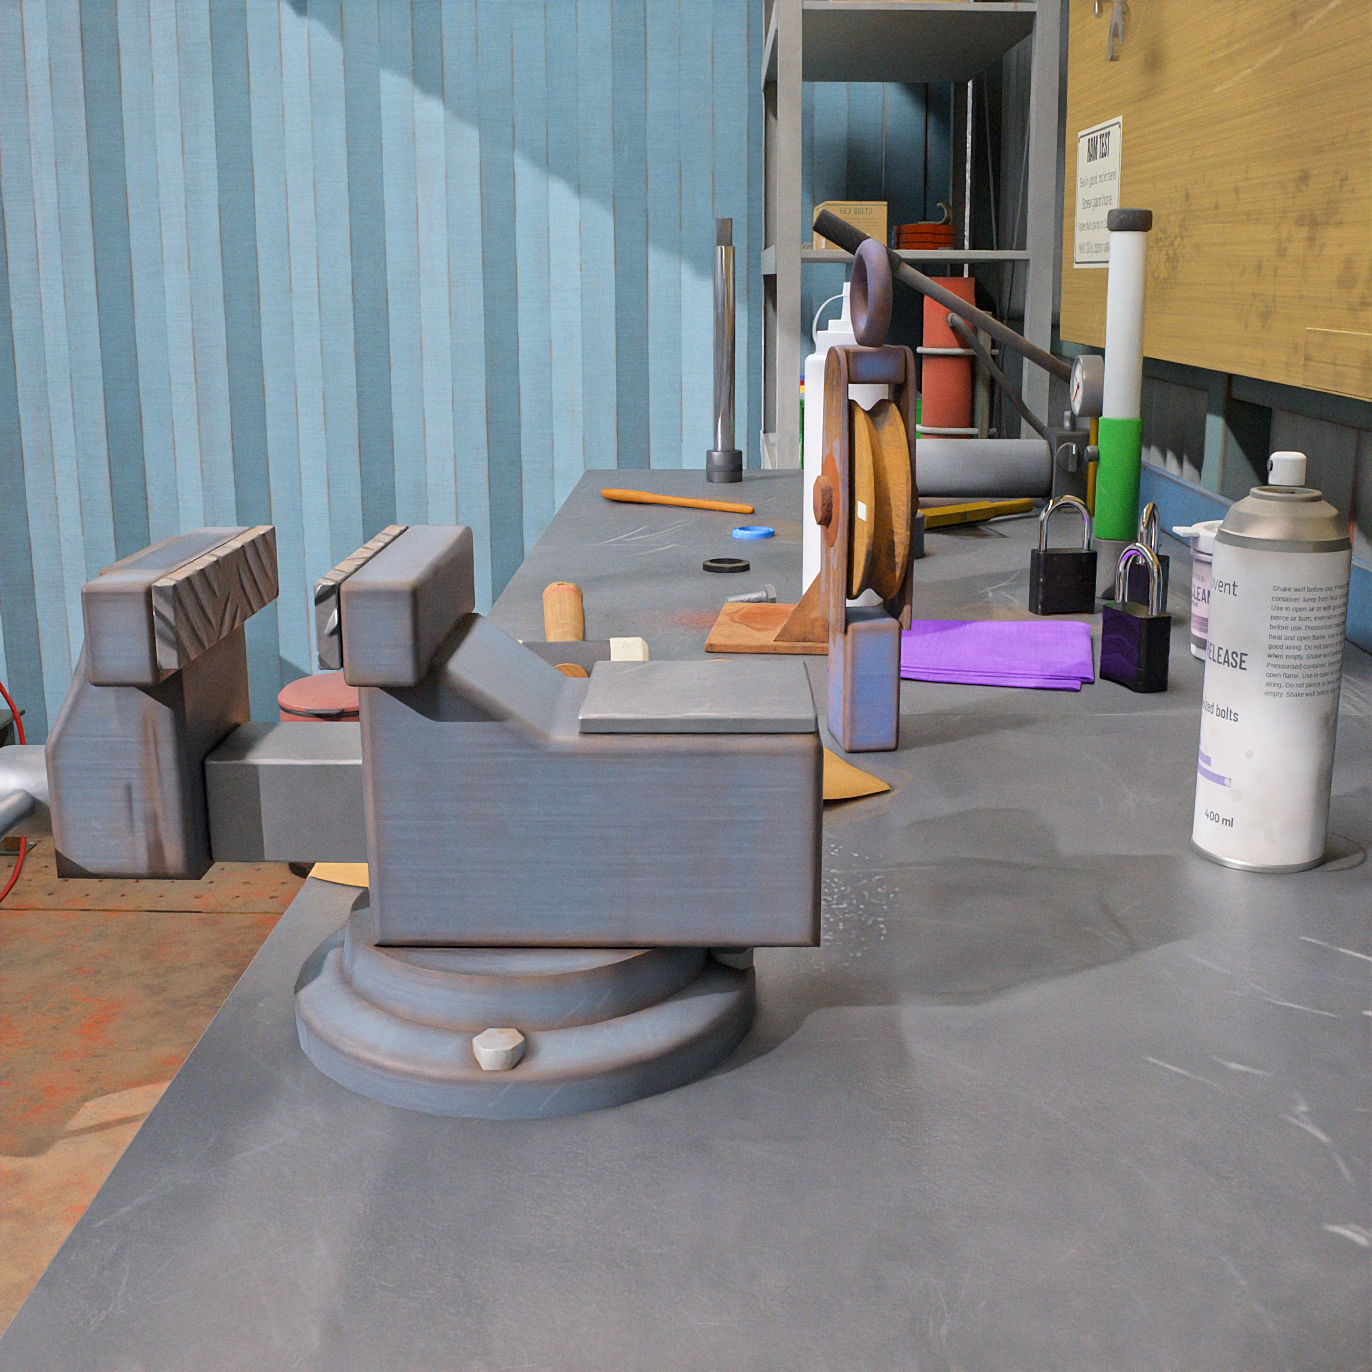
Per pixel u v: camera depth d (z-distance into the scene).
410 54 3.264
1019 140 2.957
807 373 1.317
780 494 2.043
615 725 0.549
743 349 3.357
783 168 2.314
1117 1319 0.423
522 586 1.446
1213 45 1.489
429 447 3.446
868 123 3.247
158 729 0.550
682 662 0.620
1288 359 1.306
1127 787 0.873
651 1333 0.421
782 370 2.381
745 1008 0.588
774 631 1.221
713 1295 0.437
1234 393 1.578
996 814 0.831
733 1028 0.576
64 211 3.312
